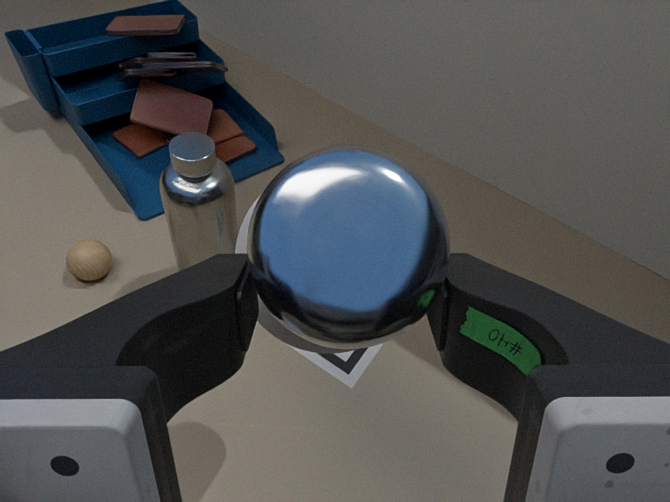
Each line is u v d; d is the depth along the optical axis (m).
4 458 0.051
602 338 0.083
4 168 0.697
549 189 0.752
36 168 0.705
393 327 0.097
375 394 0.561
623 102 0.618
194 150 0.452
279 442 0.515
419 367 0.589
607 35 0.584
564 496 0.054
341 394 0.556
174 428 0.510
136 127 0.765
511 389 0.099
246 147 0.769
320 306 0.094
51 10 0.961
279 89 0.898
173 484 0.065
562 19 0.601
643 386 0.055
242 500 0.477
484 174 0.804
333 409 0.544
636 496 0.054
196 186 0.465
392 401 0.558
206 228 0.495
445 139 0.807
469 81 0.721
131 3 1.015
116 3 1.008
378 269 0.095
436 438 0.539
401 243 0.095
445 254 0.098
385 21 0.740
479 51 0.685
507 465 0.531
